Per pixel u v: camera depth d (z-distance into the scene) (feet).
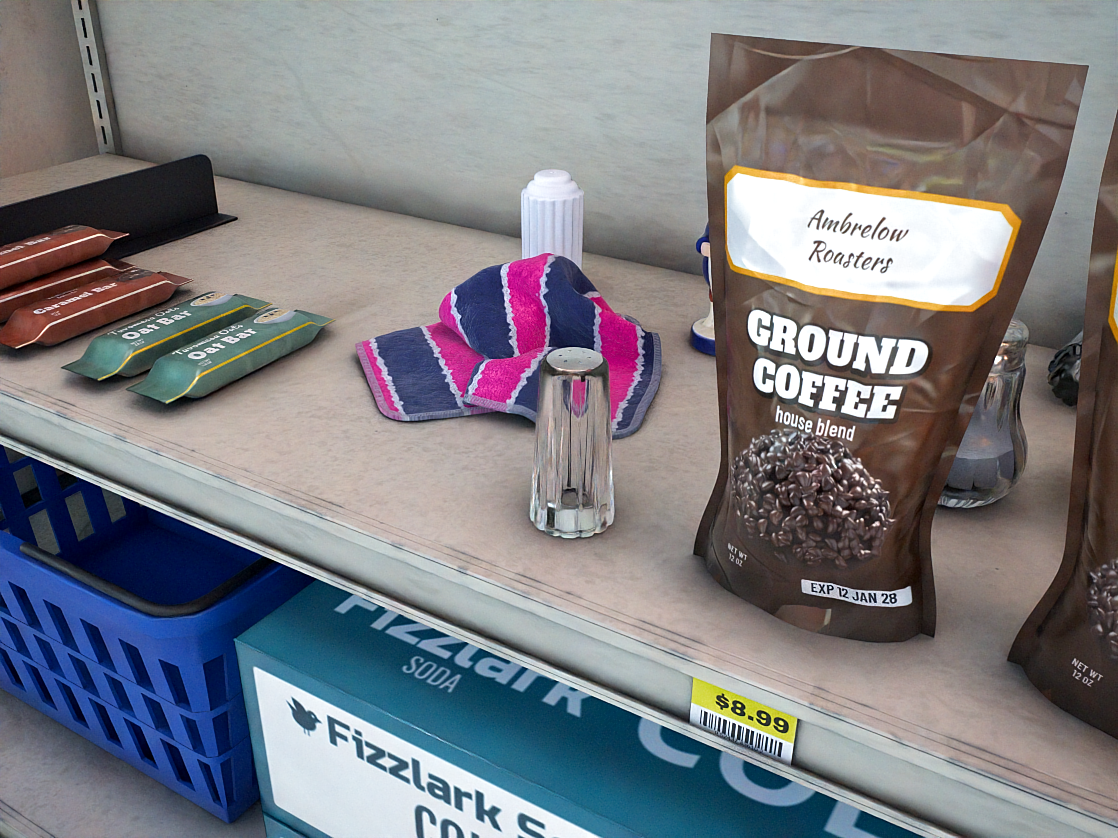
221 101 3.209
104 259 2.525
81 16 3.348
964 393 1.240
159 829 2.479
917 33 2.121
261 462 1.754
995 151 1.117
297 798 1.919
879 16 2.145
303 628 1.846
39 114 3.567
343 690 1.711
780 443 1.283
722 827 1.475
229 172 3.312
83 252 2.359
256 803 2.549
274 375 2.046
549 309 2.059
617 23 2.446
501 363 1.911
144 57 3.309
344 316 2.308
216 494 1.777
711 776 1.555
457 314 2.068
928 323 1.183
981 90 1.098
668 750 1.599
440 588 1.568
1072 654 1.222
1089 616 1.185
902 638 1.364
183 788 2.519
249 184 3.215
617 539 1.566
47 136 3.611
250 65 3.090
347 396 1.970
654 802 1.513
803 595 1.372
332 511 1.626
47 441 2.001
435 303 2.379
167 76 3.289
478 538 1.565
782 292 1.248
